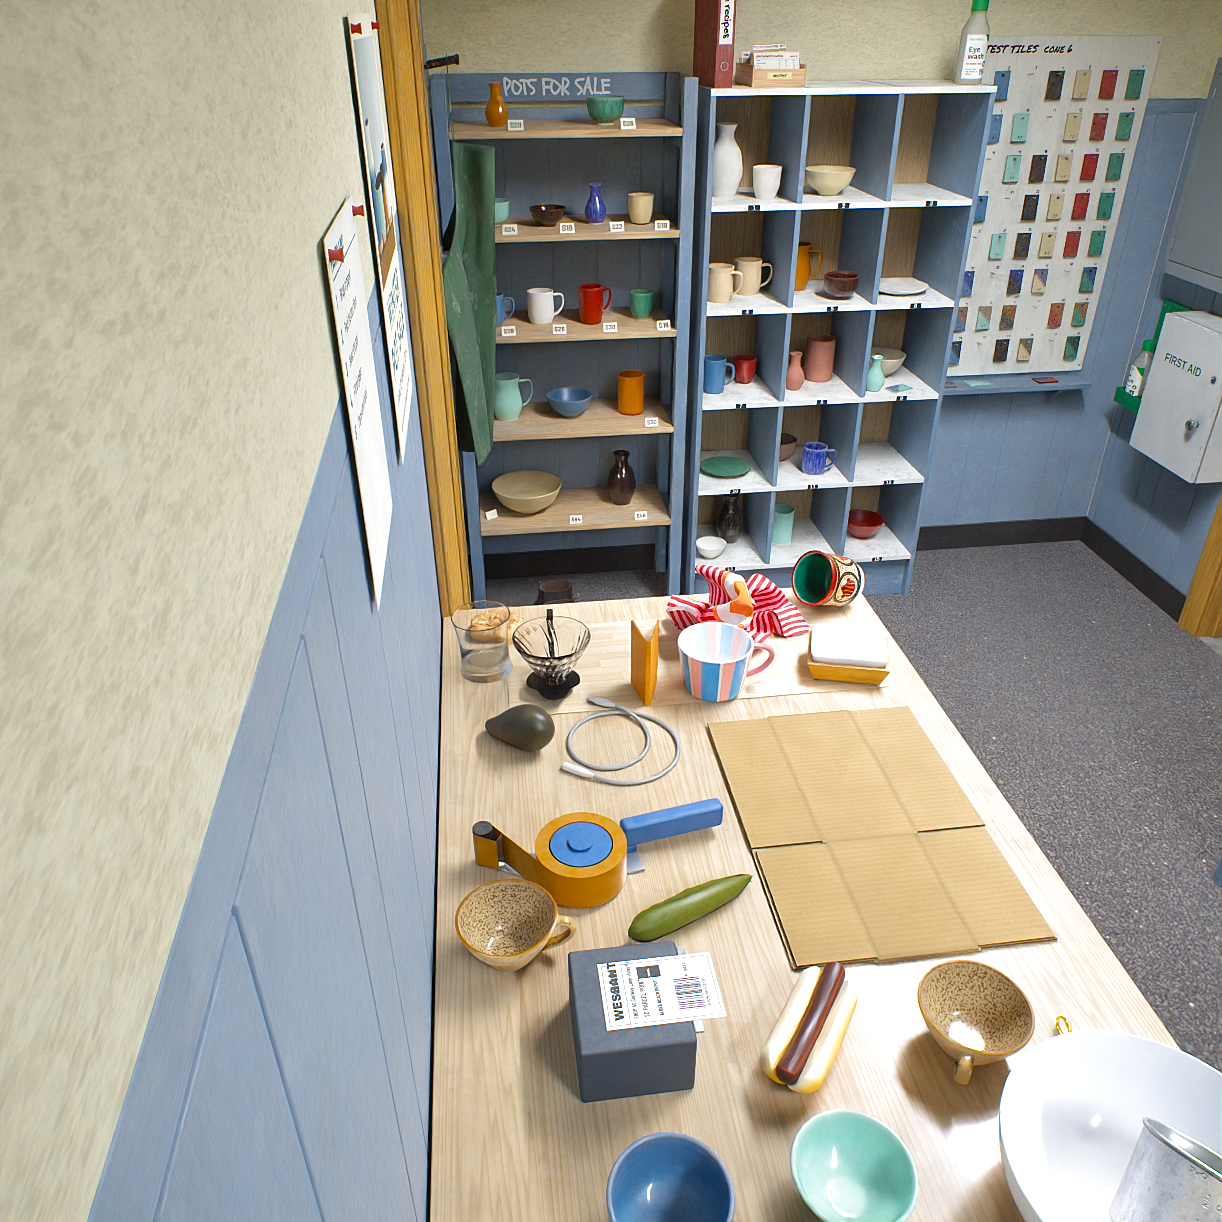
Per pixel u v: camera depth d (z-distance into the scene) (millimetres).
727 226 3105
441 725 1449
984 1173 889
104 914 243
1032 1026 952
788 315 2938
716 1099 949
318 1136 463
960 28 2917
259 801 405
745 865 1209
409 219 1377
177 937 294
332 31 810
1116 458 3648
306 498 547
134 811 267
